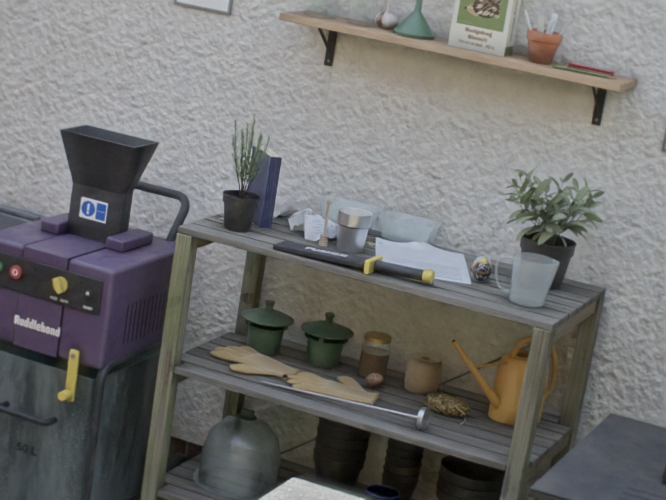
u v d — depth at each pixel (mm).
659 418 4250
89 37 4722
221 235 4133
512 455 3904
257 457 4616
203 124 4624
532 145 4276
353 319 4536
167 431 4272
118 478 4478
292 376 4247
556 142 4250
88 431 4270
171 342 4208
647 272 4208
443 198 4388
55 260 4197
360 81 4429
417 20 4237
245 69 4551
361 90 4432
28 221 4779
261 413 4685
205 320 4710
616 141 4190
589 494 2993
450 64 4328
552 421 4262
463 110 4333
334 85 4459
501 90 4286
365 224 4142
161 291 4384
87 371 4662
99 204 4357
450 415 4183
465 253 4336
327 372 4364
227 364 4306
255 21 4519
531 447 3915
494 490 4198
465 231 4378
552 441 4117
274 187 4242
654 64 4125
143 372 4459
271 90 4531
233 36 4551
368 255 4166
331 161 4494
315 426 4627
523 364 4152
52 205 4849
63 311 4214
